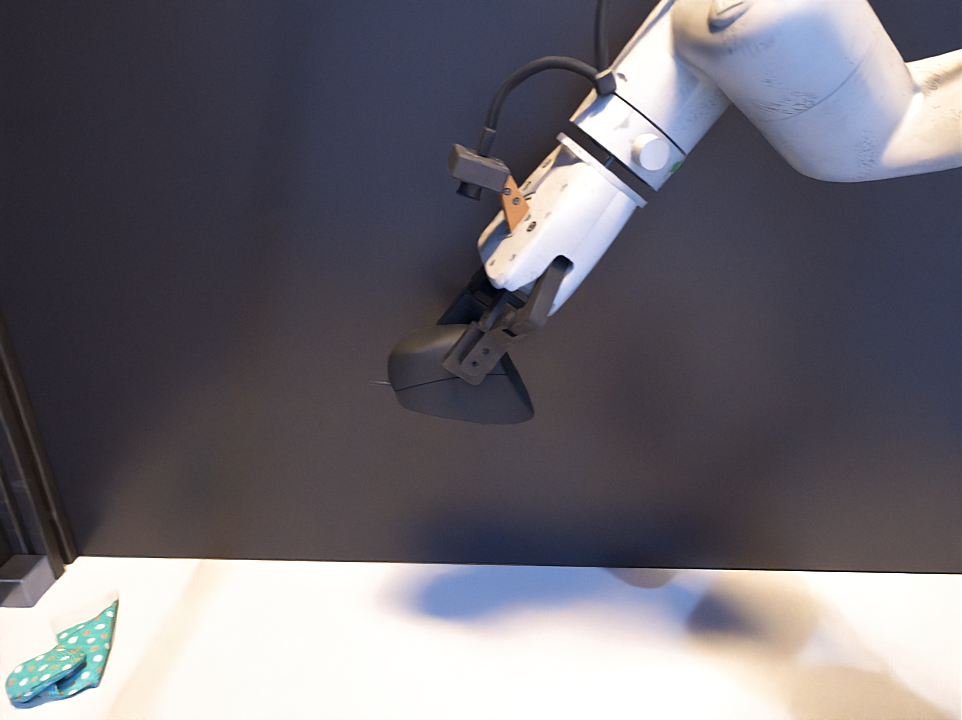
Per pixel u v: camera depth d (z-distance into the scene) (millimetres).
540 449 671
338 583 708
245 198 578
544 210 424
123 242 599
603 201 413
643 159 398
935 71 360
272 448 682
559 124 544
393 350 500
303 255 597
